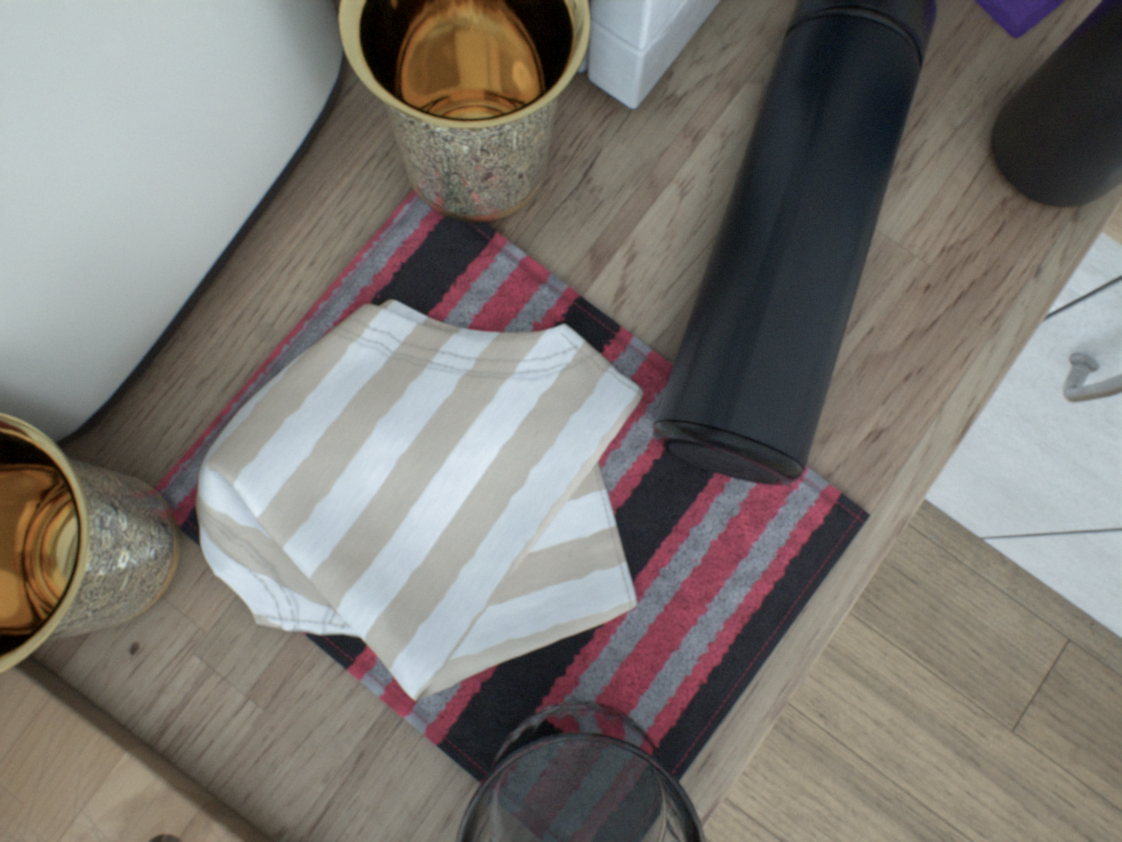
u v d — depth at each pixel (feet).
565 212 1.392
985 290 1.371
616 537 1.278
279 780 1.244
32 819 1.179
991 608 4.174
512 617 1.242
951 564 4.209
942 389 1.343
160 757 1.237
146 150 1.059
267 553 1.259
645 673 1.257
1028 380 2.363
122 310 1.188
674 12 1.231
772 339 1.124
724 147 1.411
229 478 1.195
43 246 0.998
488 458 1.258
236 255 1.379
